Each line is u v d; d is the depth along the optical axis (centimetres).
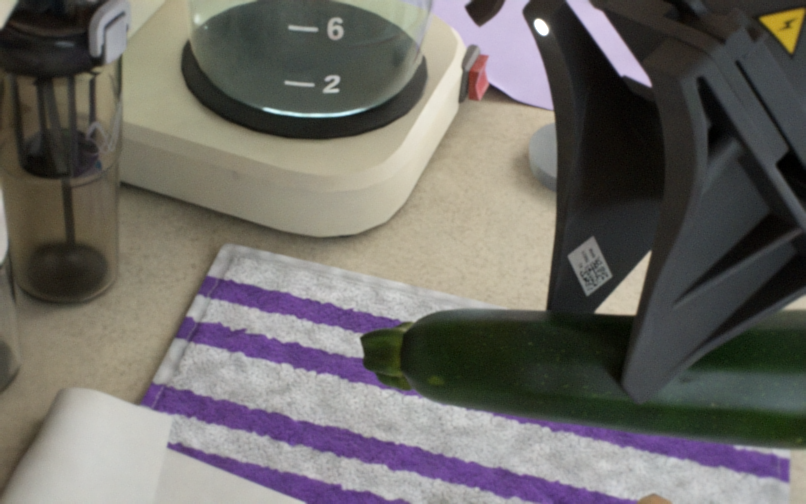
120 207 78.0
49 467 62.1
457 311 50.9
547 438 67.9
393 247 77.7
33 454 62.6
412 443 66.8
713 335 48.5
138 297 72.9
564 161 51.4
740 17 43.9
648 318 47.2
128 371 69.0
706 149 43.6
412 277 76.0
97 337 70.5
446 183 82.3
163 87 79.5
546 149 83.3
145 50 82.0
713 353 49.4
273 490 64.0
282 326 71.8
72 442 63.3
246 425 66.7
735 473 67.2
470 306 74.2
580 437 68.1
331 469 65.2
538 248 78.8
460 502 64.5
